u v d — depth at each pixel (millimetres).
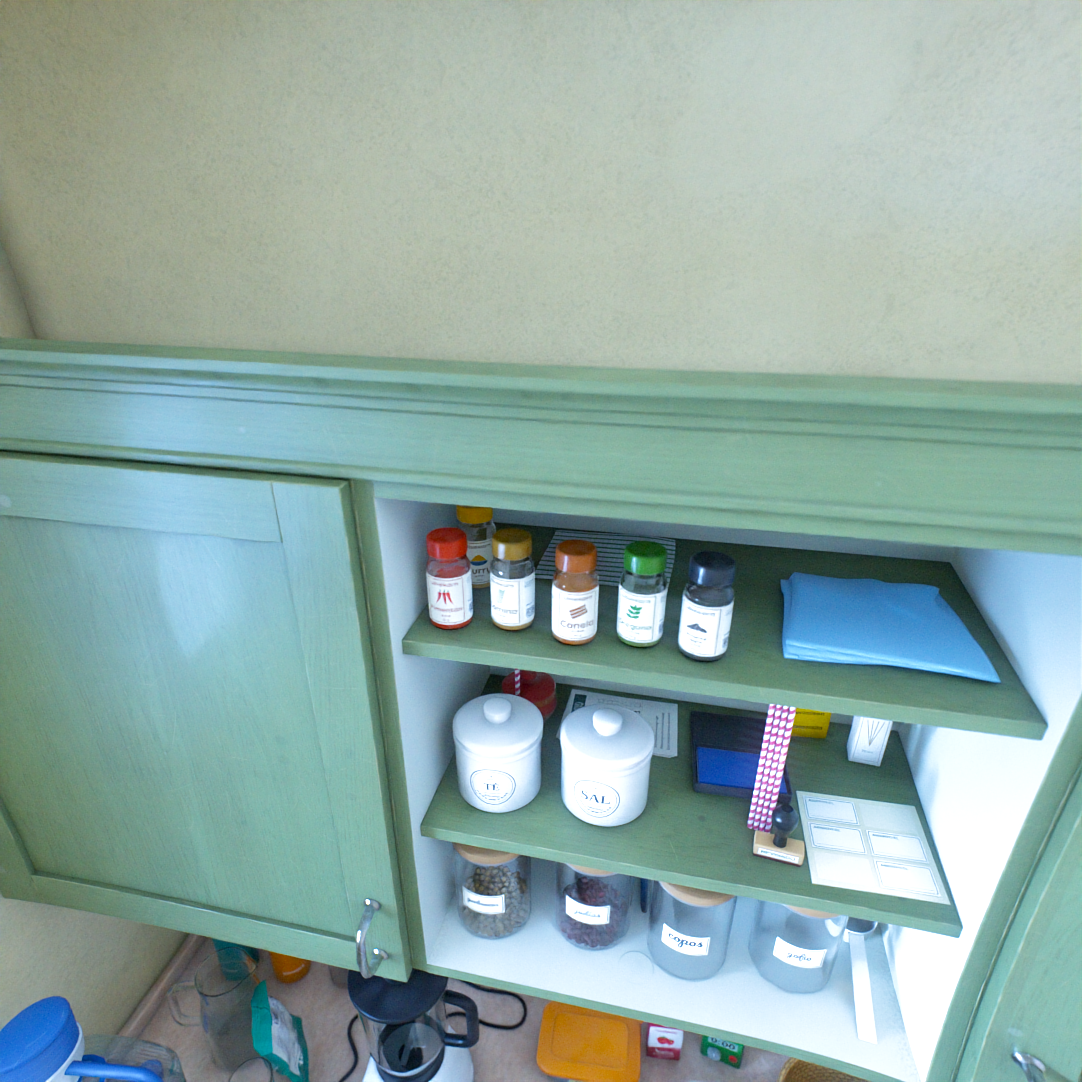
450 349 884
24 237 942
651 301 807
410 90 764
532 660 686
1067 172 681
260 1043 1194
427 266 844
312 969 1460
